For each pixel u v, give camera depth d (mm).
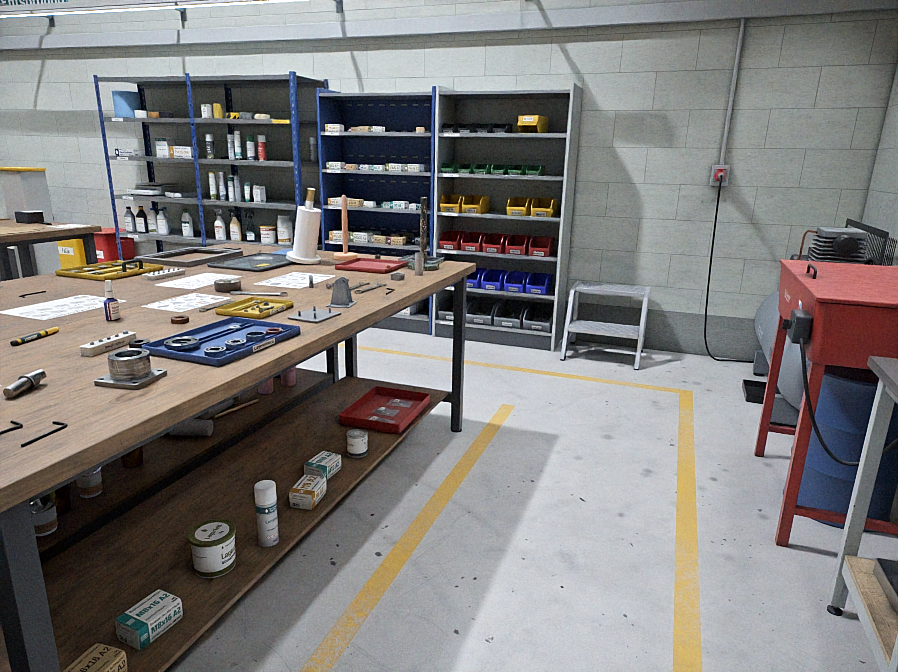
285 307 2069
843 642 1917
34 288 2295
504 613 1992
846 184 4113
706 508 2627
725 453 3129
